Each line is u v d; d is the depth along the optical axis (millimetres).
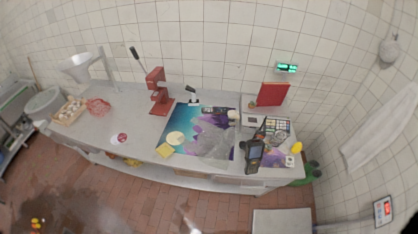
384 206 311
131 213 1085
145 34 961
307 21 712
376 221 283
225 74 1096
